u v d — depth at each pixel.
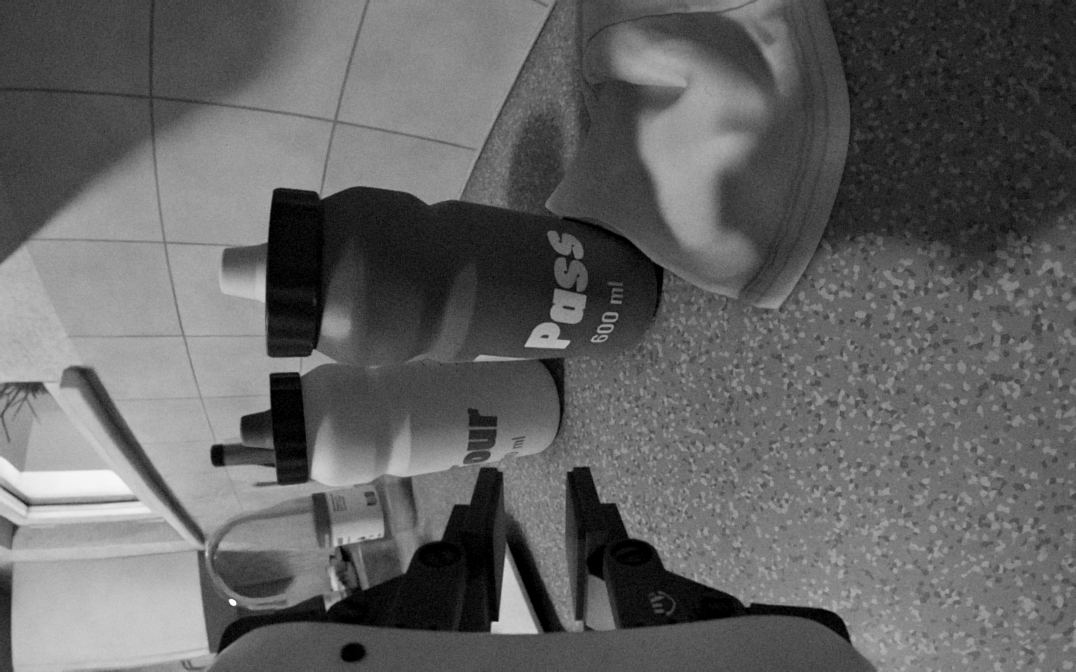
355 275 0.130
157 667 1.174
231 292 0.131
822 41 0.140
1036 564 0.082
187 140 0.260
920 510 0.117
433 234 0.150
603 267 0.195
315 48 0.256
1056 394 0.084
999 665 0.083
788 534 0.160
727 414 0.188
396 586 0.078
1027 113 0.086
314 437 0.197
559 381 0.292
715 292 0.182
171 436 0.540
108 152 0.229
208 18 0.202
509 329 0.173
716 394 0.193
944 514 0.110
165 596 0.870
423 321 0.149
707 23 0.176
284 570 1.588
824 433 0.151
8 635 0.721
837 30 0.136
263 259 0.132
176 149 0.260
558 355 0.210
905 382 0.126
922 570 0.113
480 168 0.393
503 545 0.120
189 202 0.300
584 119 0.269
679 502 0.209
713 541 0.190
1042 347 0.088
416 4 0.260
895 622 0.117
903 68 0.118
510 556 0.321
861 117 0.134
